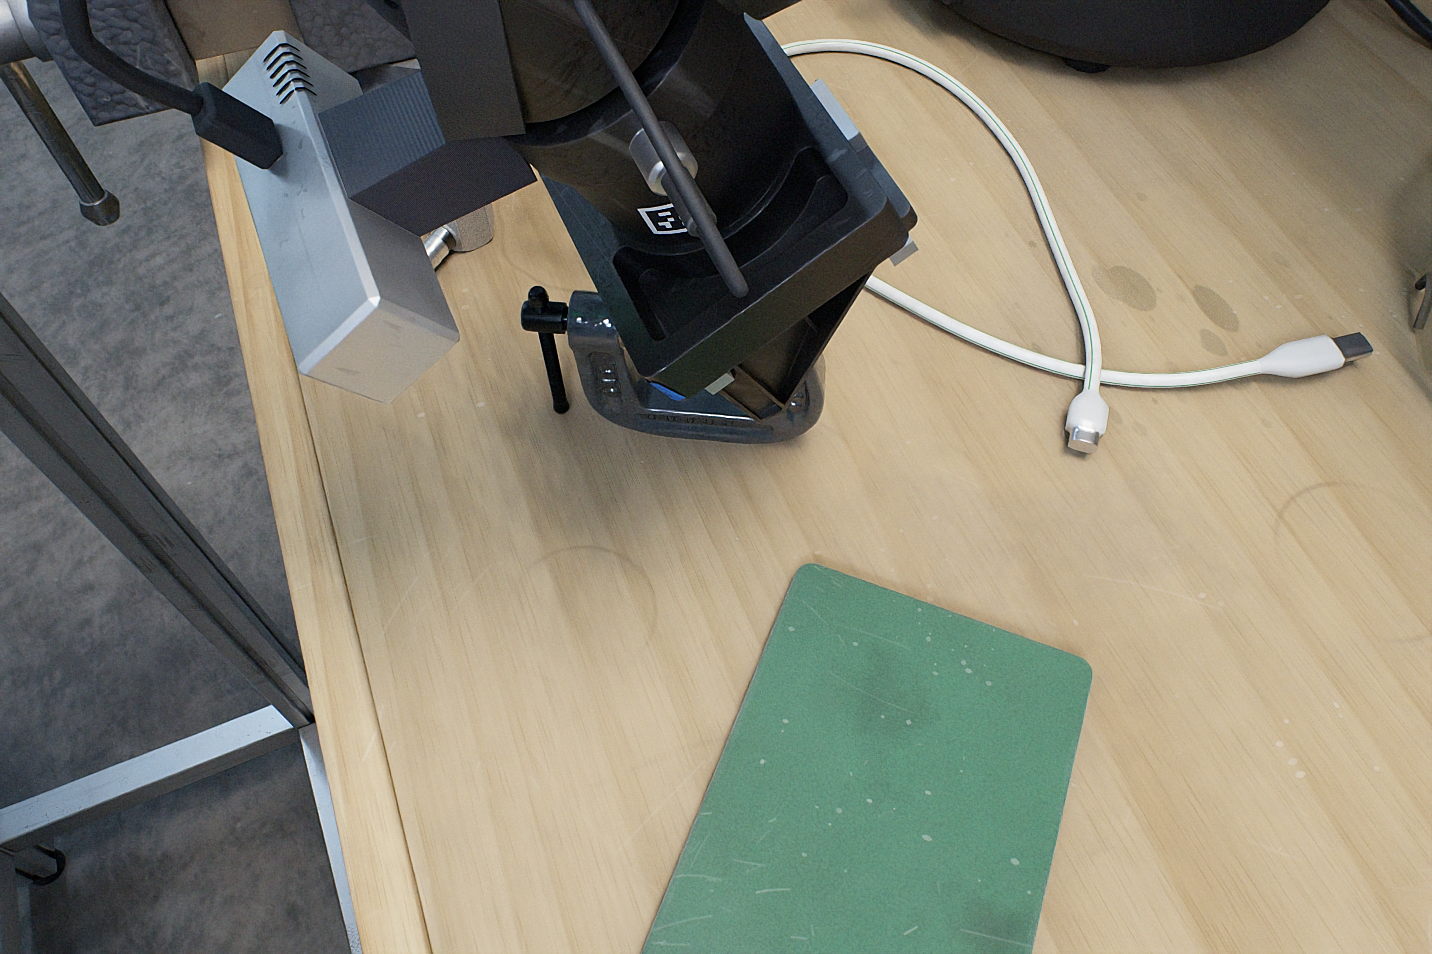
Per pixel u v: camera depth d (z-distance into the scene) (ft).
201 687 4.215
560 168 0.750
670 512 1.232
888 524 1.224
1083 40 1.586
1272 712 1.103
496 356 1.358
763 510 1.234
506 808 1.049
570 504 1.238
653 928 0.963
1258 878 1.013
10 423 2.129
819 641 1.113
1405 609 1.166
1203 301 1.409
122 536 2.528
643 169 0.709
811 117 0.839
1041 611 1.165
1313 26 1.731
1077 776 1.066
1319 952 0.978
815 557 1.201
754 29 0.890
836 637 1.115
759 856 0.995
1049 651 1.107
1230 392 1.327
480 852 1.026
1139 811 1.048
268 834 3.907
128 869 3.840
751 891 0.978
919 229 1.481
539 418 1.305
